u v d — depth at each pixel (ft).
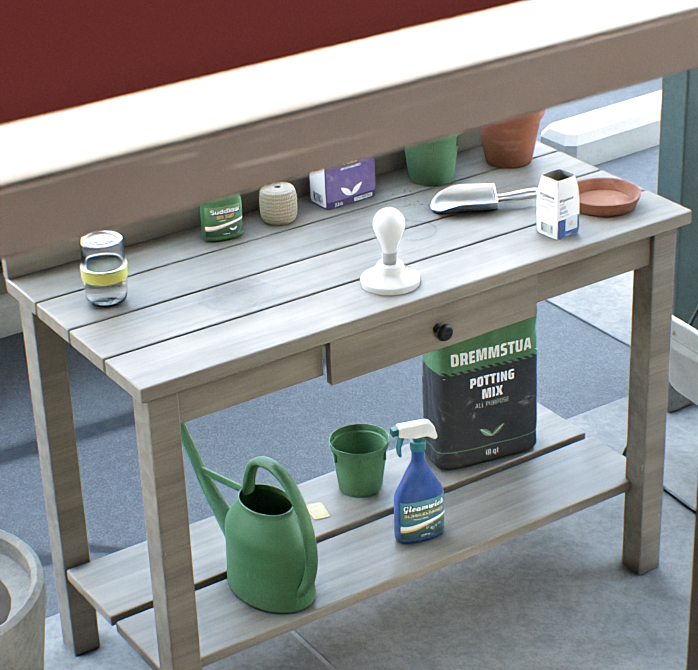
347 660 12.422
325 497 12.902
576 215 11.664
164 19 1.802
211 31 1.837
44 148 1.782
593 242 11.599
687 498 14.095
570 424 13.700
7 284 11.413
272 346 10.462
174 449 10.416
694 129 14.303
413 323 11.046
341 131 2.144
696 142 14.369
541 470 13.127
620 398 15.563
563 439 13.506
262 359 10.449
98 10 1.759
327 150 2.142
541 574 13.252
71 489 12.032
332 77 1.942
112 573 12.147
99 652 12.598
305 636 12.681
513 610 12.870
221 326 10.708
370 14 1.938
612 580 13.154
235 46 1.859
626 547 13.225
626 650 12.415
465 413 12.982
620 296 17.294
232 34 1.852
